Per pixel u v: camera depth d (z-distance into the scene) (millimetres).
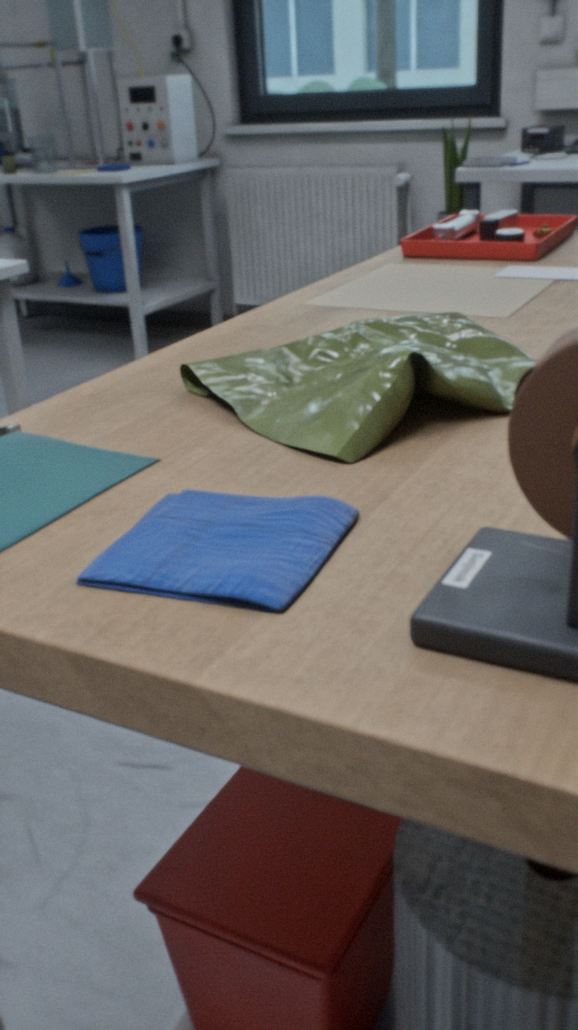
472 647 436
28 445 715
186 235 4530
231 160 4269
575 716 399
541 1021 698
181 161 4068
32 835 1556
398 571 522
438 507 595
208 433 742
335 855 790
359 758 405
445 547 545
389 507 599
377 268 1322
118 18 4001
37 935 1372
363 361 745
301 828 820
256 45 4062
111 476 666
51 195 4816
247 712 426
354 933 733
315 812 837
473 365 813
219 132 4244
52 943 1357
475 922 825
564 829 368
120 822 1573
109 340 4546
